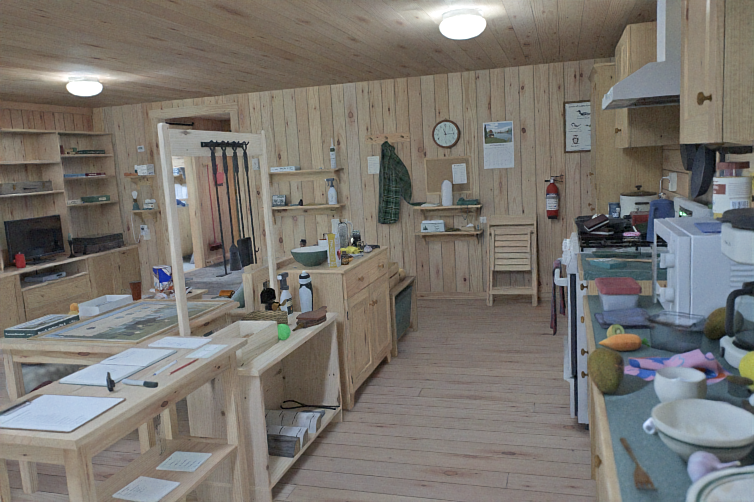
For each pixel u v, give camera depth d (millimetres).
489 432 3137
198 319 2871
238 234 9856
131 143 6911
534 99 5635
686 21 1822
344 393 3524
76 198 6756
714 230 1582
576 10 3507
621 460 974
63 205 6297
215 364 2216
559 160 5652
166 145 2442
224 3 2932
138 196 6991
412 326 5072
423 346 4641
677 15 2906
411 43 4213
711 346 1493
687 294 1580
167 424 2429
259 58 4446
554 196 5599
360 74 5549
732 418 990
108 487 2085
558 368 4002
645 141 3500
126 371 2005
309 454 3012
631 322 1682
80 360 2594
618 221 3535
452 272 6096
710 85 1527
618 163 4430
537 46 4624
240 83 5677
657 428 961
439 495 2578
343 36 3849
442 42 4241
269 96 6359
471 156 5871
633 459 956
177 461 2230
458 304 5898
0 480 1696
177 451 2310
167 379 1937
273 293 3164
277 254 6608
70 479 1595
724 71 1472
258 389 2474
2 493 1701
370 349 3842
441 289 6154
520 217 5757
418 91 5919
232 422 2341
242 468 2377
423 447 3016
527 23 3782
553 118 5611
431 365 4204
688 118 1810
